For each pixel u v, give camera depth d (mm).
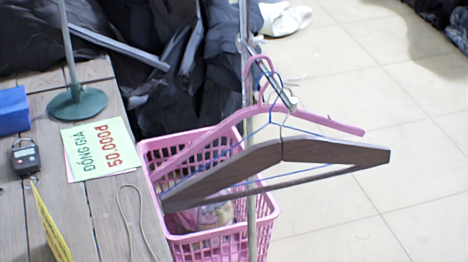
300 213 2035
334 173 1025
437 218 1985
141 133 2116
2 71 1835
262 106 1035
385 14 3129
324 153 996
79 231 1337
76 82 1678
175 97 2083
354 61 2772
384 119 2422
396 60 2769
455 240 1903
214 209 1842
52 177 1482
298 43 2915
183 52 2066
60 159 1535
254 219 1238
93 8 1955
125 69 2010
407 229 1954
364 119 2427
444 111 2450
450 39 2893
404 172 2171
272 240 1946
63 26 1589
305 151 983
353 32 2985
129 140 1579
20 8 1770
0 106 1612
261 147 957
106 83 1805
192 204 976
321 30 3010
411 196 2073
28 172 1472
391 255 1872
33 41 1822
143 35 2055
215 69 2095
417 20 3072
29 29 1802
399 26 3024
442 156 2230
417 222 1976
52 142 1591
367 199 2073
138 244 1303
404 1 3203
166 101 2075
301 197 2095
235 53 2075
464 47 2776
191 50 2067
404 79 2644
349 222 1993
